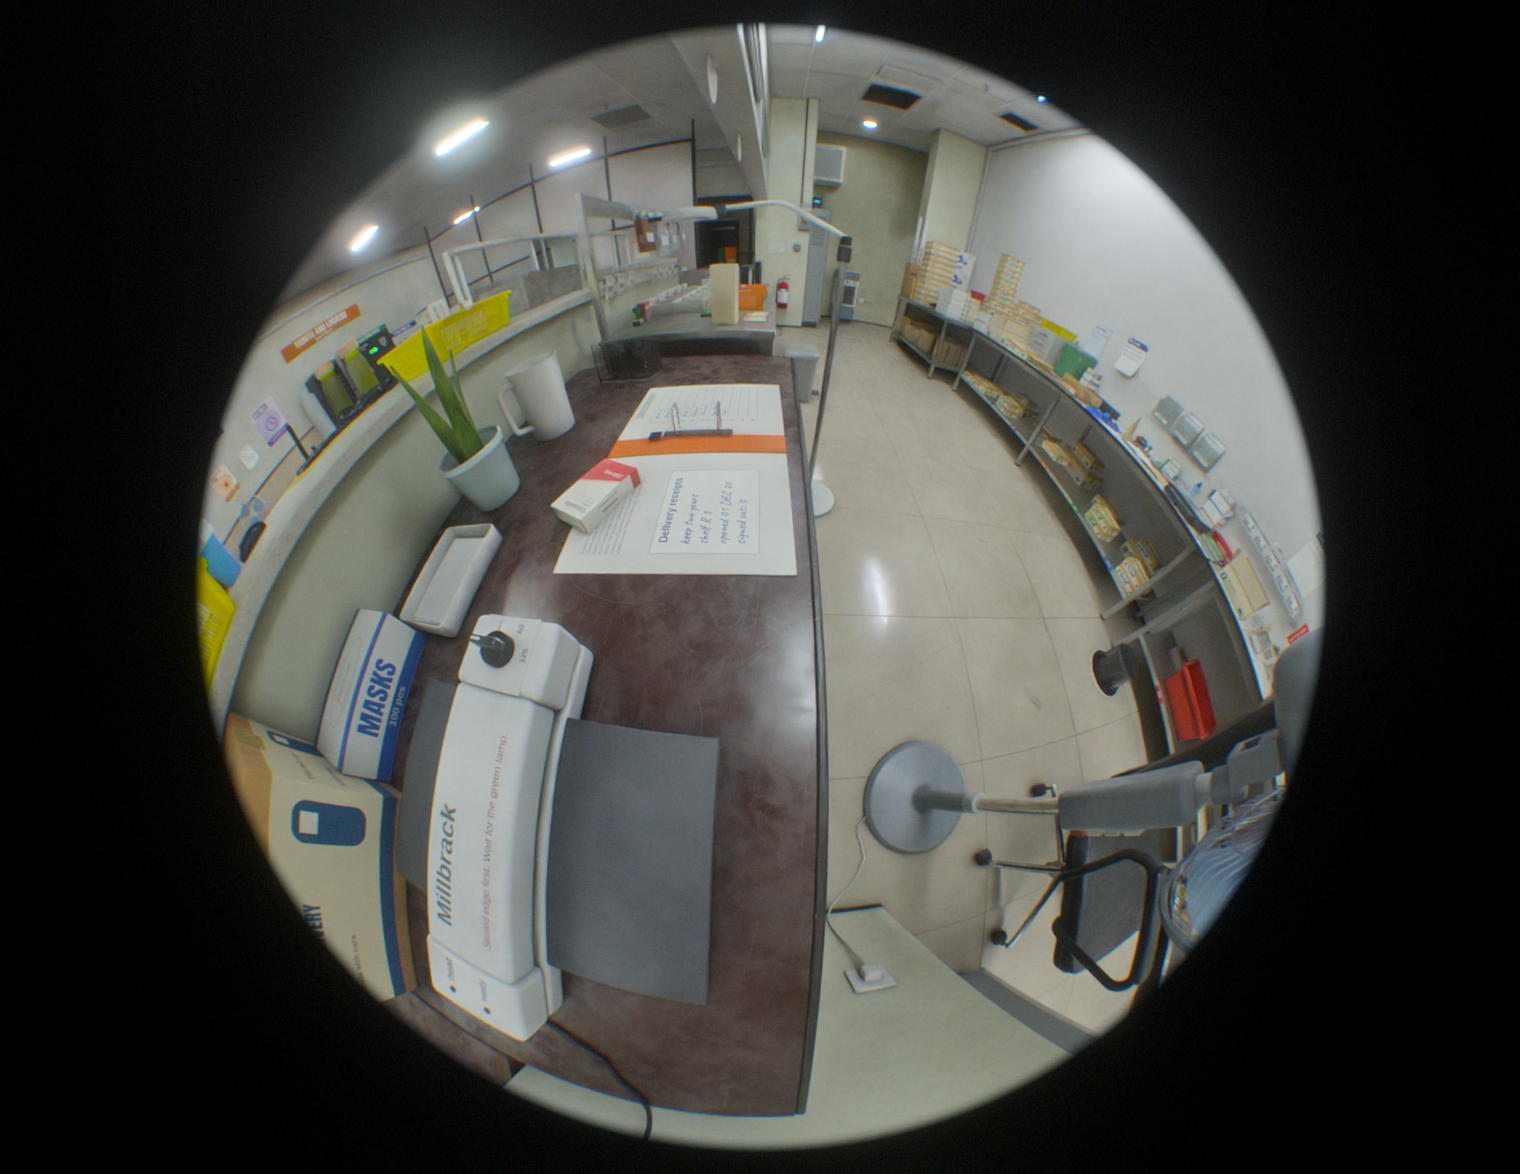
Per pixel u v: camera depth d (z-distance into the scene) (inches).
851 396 88.83
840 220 109.55
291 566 4.71
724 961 6.02
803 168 64.37
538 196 55.55
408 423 11.56
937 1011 6.35
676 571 14.38
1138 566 38.49
